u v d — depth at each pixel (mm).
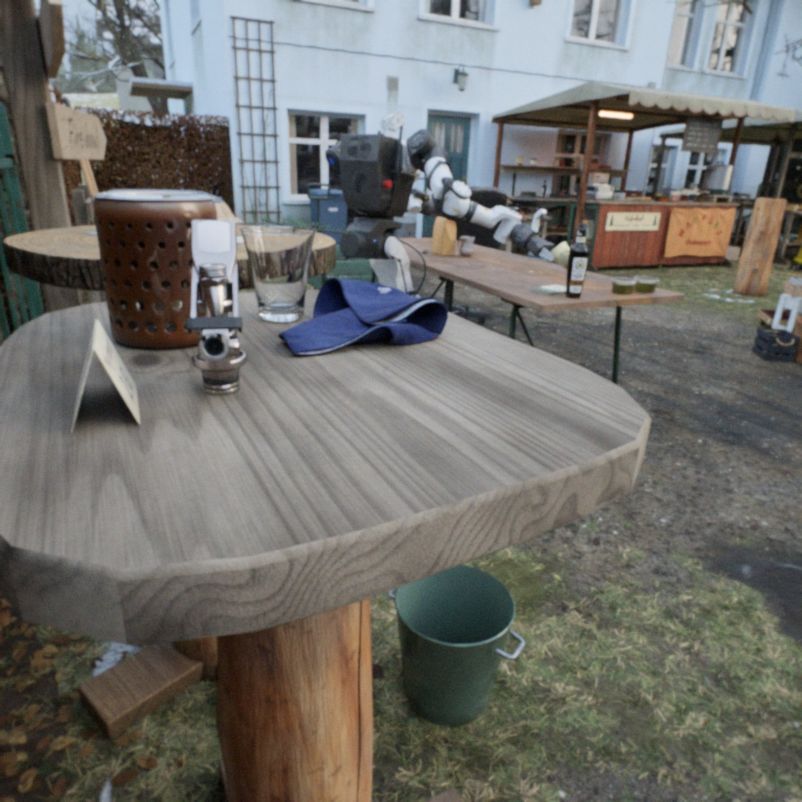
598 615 1708
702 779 1251
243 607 304
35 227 1442
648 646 1602
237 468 383
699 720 1388
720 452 2765
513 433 450
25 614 309
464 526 360
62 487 353
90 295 2760
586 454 420
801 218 9090
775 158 11876
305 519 330
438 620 1512
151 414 459
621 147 10383
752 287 6559
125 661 1428
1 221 2421
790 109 7779
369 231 2445
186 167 7753
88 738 1284
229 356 477
